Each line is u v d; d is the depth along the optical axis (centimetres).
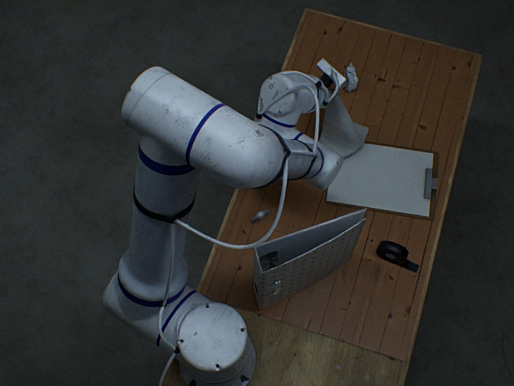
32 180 286.6
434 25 323.3
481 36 321.0
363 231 192.4
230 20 323.0
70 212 280.8
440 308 265.8
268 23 322.6
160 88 112.3
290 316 181.9
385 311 182.8
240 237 191.2
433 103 210.5
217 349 149.9
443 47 219.4
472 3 329.2
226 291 184.6
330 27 222.1
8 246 274.2
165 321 153.5
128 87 306.6
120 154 292.3
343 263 185.4
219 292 184.4
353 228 159.6
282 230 192.2
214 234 277.5
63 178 287.2
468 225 280.6
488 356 258.3
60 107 301.7
